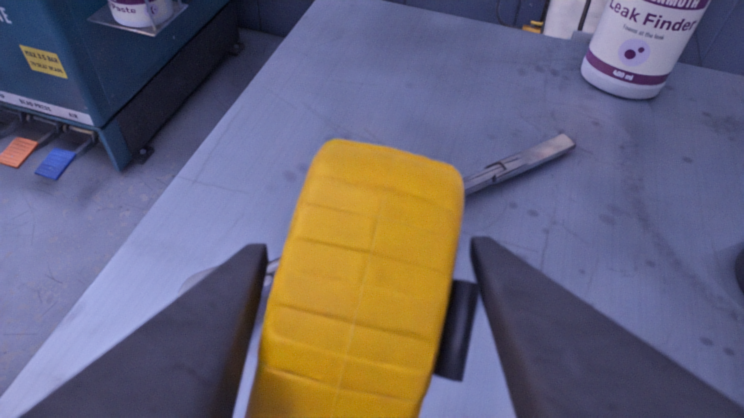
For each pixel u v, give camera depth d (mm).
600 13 1244
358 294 91
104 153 1734
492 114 560
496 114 561
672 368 74
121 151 1634
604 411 67
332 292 91
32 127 1744
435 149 521
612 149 535
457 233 98
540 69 618
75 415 68
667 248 456
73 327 381
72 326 381
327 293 91
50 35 1305
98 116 1502
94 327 381
